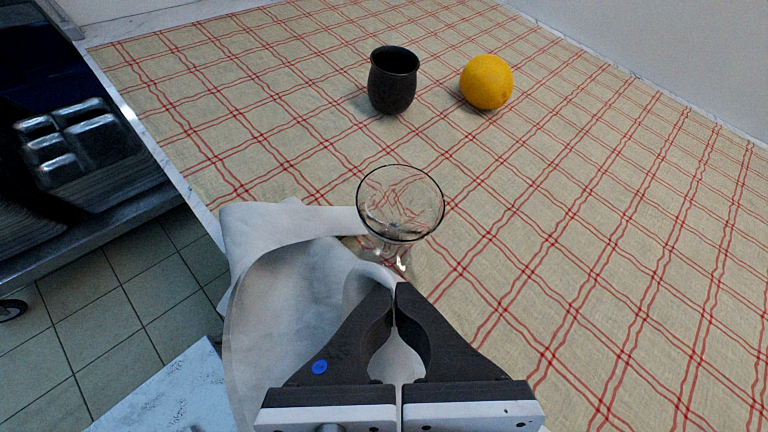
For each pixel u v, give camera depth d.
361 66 0.432
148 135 0.312
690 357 0.261
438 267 0.274
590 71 0.521
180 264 0.944
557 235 0.314
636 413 0.230
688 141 0.445
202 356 0.435
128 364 0.785
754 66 0.435
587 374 0.241
